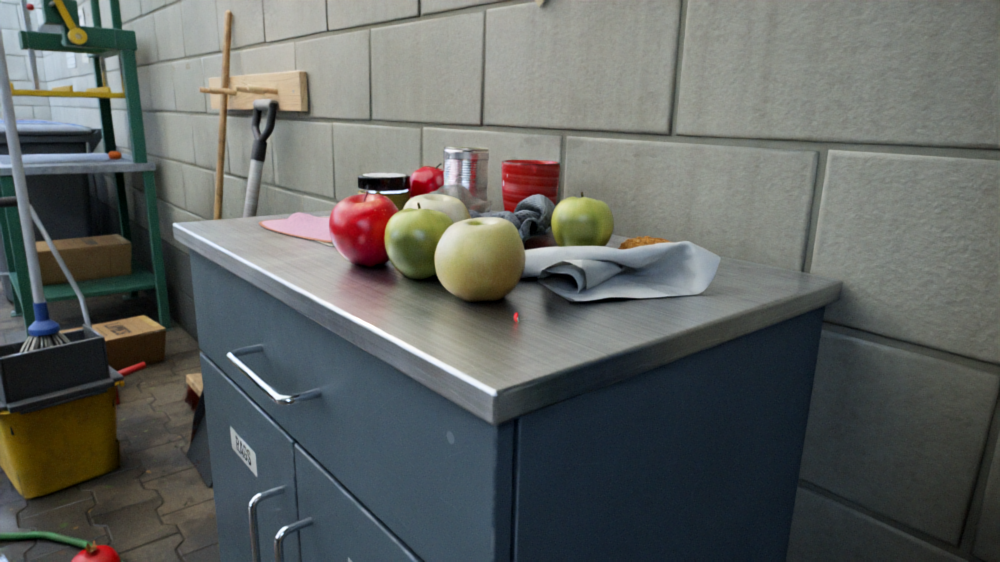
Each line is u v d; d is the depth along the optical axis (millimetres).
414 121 1318
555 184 919
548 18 993
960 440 649
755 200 779
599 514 527
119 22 2798
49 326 1719
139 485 1814
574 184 1003
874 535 728
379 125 1432
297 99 1670
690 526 631
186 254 2853
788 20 719
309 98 1671
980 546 649
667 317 559
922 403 671
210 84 2181
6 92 1574
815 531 781
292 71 1671
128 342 2541
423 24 1245
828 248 721
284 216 1036
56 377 1715
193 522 1658
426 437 504
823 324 742
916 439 680
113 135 3342
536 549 484
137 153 2840
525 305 584
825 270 727
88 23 3771
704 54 802
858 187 688
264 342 762
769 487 732
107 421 1826
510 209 926
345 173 1579
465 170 1024
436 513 509
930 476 675
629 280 673
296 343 684
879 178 671
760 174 769
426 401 496
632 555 573
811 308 669
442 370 444
